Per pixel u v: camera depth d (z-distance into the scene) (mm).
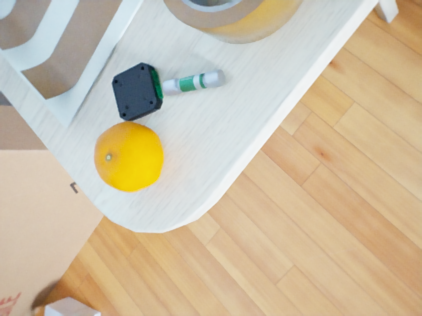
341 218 1009
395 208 951
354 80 991
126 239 1338
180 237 1237
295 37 302
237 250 1146
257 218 1116
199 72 341
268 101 313
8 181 938
